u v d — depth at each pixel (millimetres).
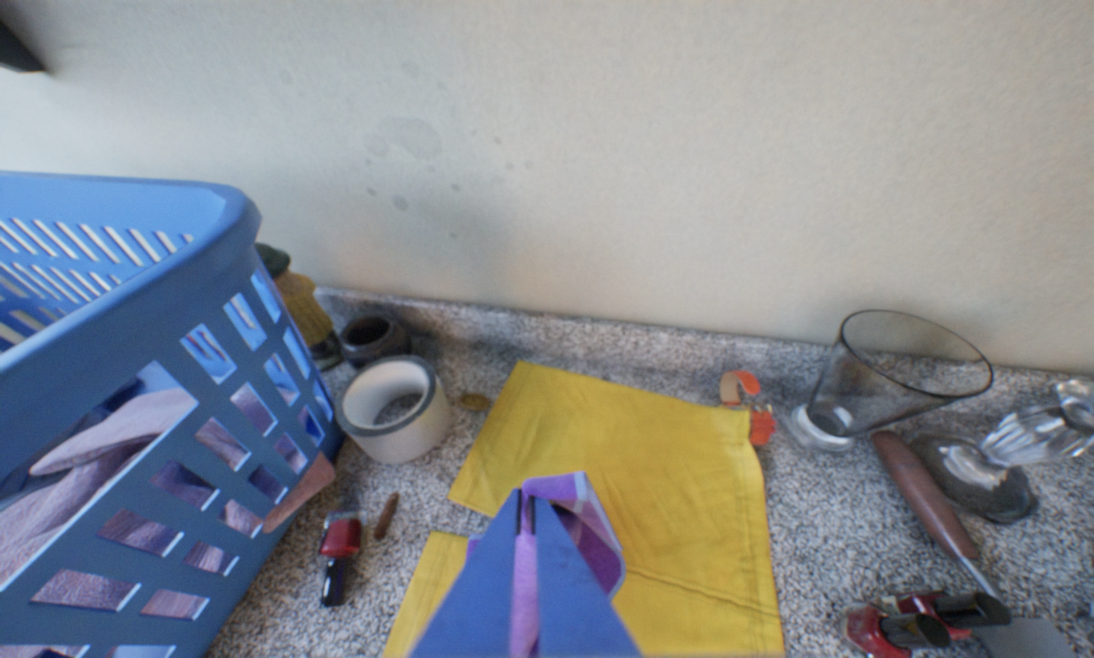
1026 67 205
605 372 453
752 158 269
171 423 327
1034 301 300
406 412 425
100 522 190
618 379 444
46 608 175
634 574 298
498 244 382
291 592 303
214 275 207
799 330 377
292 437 316
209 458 243
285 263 389
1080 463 345
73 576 249
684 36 227
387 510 341
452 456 382
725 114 253
